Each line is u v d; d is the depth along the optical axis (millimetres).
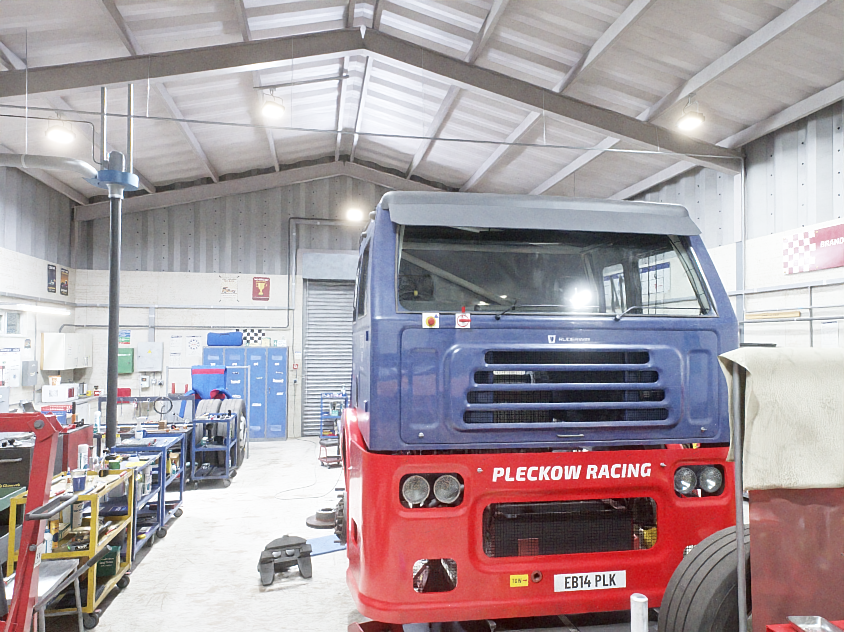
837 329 6348
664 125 7912
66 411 9584
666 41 6247
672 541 3423
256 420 11234
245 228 11841
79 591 3854
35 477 2851
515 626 3324
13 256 8944
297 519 6356
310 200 12092
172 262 11532
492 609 3203
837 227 6352
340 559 5200
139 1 5902
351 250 12101
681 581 2810
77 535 4356
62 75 6398
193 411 8009
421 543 3179
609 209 3857
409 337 3268
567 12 6140
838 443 2532
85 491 4094
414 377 3272
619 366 3432
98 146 8647
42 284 9861
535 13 6245
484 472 3235
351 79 8734
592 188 10749
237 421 8649
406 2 6658
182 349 11461
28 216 9518
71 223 11091
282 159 11649
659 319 3527
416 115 9536
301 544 4858
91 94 7512
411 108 9255
